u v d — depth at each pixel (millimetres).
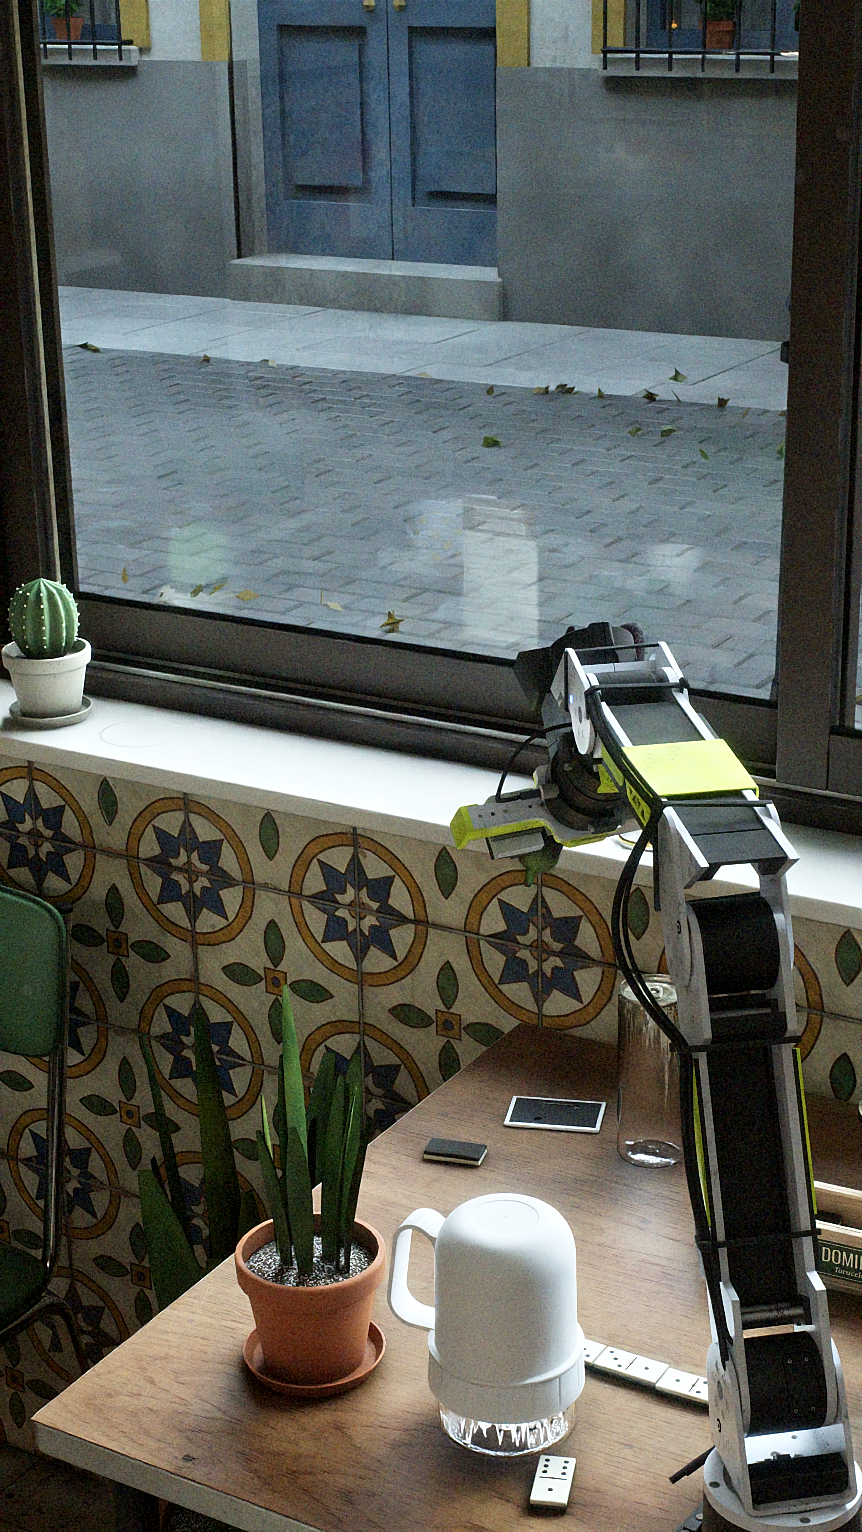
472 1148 1957
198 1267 2147
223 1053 2457
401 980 2305
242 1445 1601
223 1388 1663
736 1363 1398
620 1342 1706
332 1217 1648
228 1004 2432
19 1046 2343
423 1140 1988
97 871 2471
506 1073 2098
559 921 2188
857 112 1955
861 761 2122
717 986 1428
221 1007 2439
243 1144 2482
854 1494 1395
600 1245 1828
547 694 1765
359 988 2336
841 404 2030
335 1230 1635
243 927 2390
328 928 2333
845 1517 1393
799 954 2067
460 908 2242
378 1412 1633
